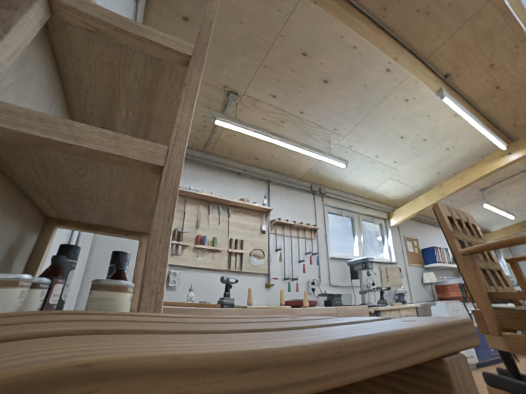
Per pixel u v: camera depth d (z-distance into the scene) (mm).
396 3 1593
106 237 1937
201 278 2212
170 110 791
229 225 2529
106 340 79
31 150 431
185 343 83
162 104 765
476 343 151
